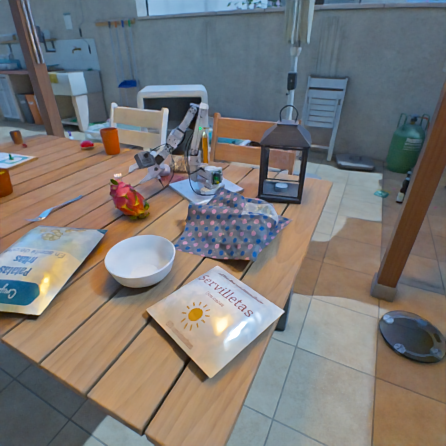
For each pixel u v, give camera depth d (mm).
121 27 4025
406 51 2792
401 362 1204
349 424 1004
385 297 1493
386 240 1974
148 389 394
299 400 1078
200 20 3515
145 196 909
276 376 1160
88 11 4133
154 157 860
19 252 584
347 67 3077
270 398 1085
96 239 669
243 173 1069
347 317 1413
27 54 1825
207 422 359
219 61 3653
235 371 417
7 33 5057
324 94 3201
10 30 4990
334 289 1578
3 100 5209
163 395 389
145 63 4128
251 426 1003
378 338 1307
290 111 2656
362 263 1766
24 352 441
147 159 818
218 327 436
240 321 448
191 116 805
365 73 3030
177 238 710
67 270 570
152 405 376
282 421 1016
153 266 610
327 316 1419
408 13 2651
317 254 1846
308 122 3351
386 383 1128
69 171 1099
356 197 2541
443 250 1873
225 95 3832
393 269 1412
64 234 652
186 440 342
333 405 1060
